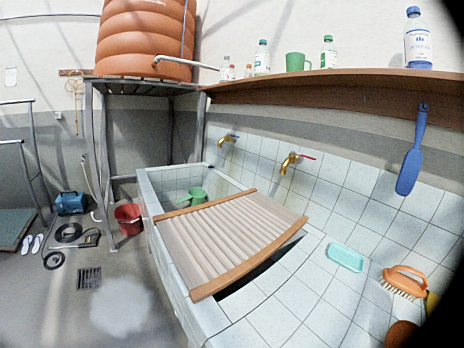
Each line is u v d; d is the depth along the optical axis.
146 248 1.134
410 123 0.181
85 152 1.473
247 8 0.642
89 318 0.468
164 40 0.823
